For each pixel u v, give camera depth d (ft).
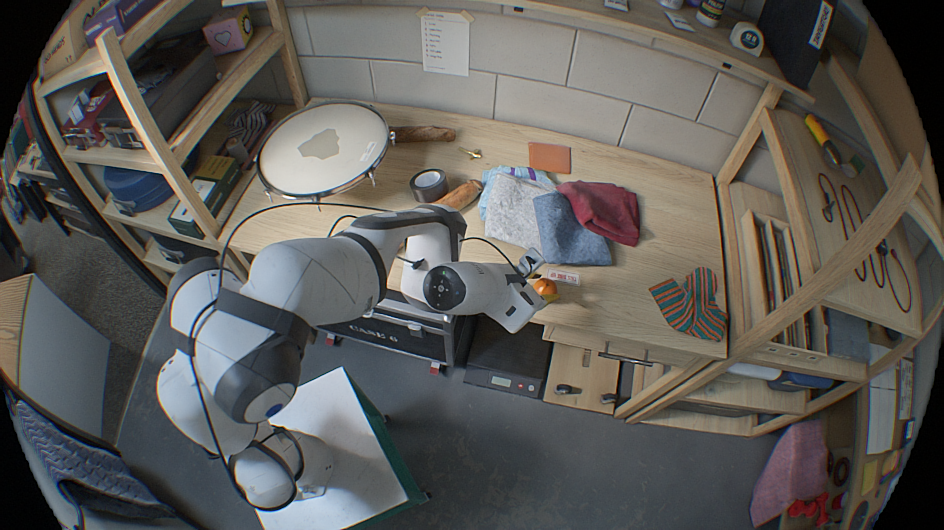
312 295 1.495
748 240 3.526
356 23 3.650
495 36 3.511
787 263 3.462
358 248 1.768
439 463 5.211
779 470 4.431
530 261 2.571
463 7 3.312
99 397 5.119
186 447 5.058
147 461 4.839
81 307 6.081
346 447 3.198
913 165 1.009
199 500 4.673
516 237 3.476
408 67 4.030
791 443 4.410
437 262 2.379
